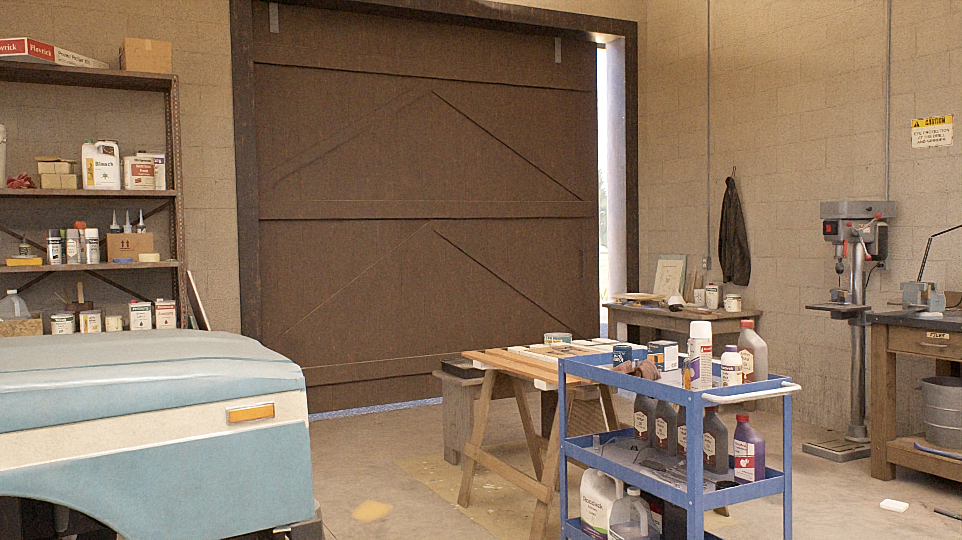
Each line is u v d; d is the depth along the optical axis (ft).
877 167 15.831
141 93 15.884
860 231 14.733
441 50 20.125
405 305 19.896
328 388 19.009
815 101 17.083
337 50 18.701
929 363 15.031
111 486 5.346
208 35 16.454
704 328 7.742
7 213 14.866
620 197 22.036
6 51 13.108
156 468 5.484
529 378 11.705
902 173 15.363
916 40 15.026
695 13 20.254
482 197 20.846
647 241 22.283
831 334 16.947
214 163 16.596
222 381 5.724
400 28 19.569
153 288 16.113
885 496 12.765
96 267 14.207
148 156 15.400
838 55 16.537
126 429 5.416
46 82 15.011
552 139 21.838
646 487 8.227
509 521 11.882
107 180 14.416
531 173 21.550
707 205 20.029
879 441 13.563
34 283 15.048
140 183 14.599
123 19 15.686
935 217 14.811
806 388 17.588
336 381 18.970
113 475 5.356
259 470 5.814
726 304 18.522
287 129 18.316
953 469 12.471
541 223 21.764
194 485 5.598
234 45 16.669
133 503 5.405
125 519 5.366
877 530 11.357
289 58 18.159
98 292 15.639
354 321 19.266
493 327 21.148
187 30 16.256
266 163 18.113
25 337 7.871
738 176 19.149
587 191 22.471
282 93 18.233
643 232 22.202
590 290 22.646
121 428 5.402
